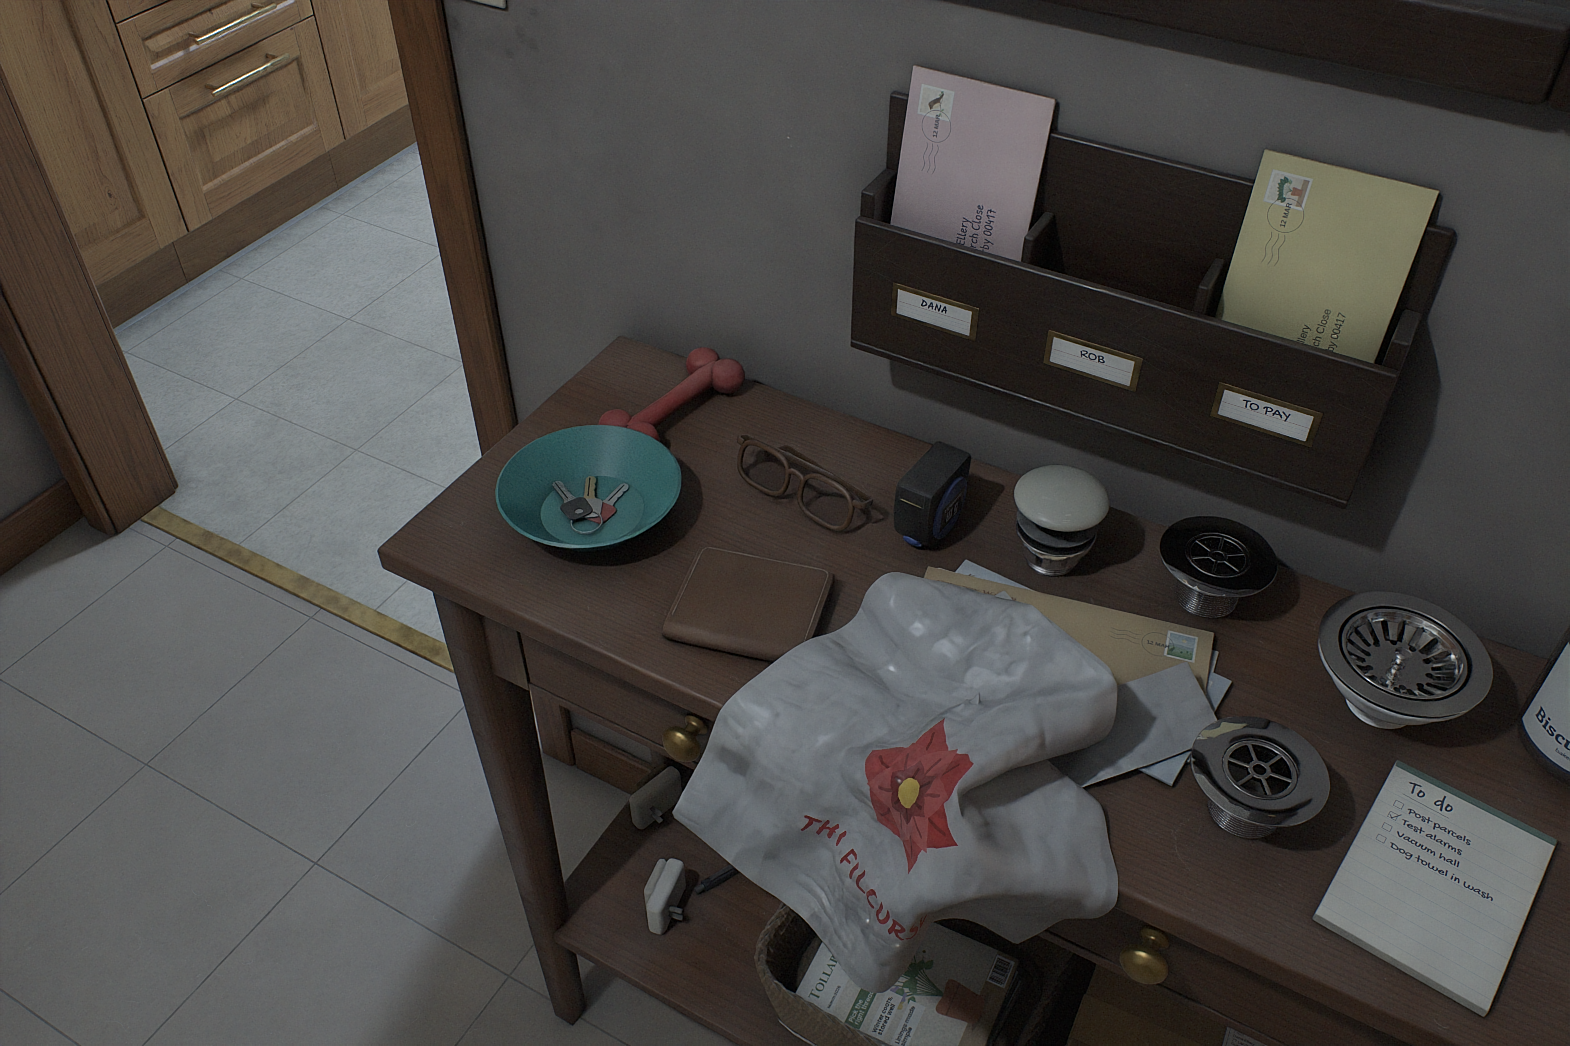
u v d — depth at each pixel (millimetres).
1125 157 925
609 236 1240
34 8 2259
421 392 2555
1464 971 797
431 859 1804
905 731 917
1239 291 924
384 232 2980
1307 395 909
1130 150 925
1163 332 936
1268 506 1051
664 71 1091
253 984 1672
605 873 1538
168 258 2746
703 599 1007
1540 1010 787
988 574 1042
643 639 1001
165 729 1965
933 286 1013
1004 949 1462
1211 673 969
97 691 2017
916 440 1171
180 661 2061
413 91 1232
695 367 1209
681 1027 1631
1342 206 867
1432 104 812
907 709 932
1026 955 1450
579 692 1107
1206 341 923
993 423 1142
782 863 972
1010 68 937
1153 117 906
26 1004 1653
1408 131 829
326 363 2622
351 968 1688
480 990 1666
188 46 2552
